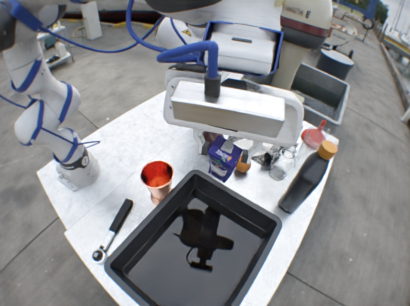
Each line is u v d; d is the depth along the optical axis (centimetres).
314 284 104.4
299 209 52.7
